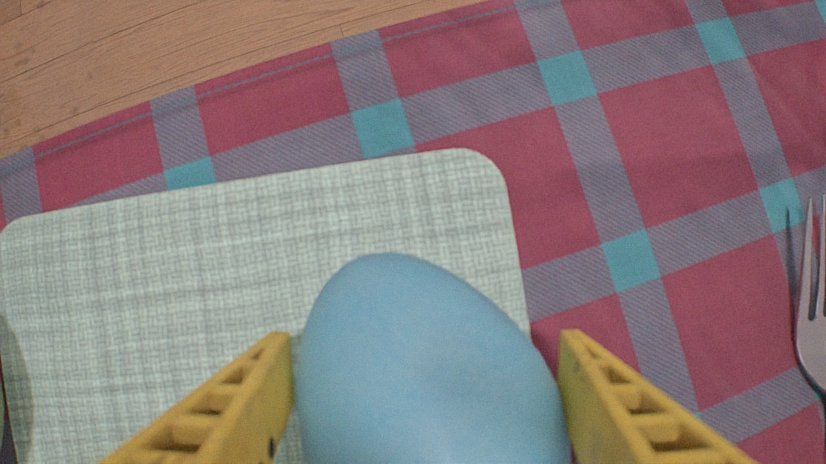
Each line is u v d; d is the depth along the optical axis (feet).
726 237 0.596
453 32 0.610
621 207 0.595
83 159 0.577
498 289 0.575
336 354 0.407
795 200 0.605
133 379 0.548
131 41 3.337
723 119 0.613
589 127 0.604
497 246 0.580
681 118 0.610
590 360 0.391
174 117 0.586
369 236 0.576
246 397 0.339
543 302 0.579
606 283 0.584
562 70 0.610
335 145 0.590
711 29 0.626
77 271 0.558
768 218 0.601
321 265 0.570
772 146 0.612
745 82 0.620
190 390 0.549
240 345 0.557
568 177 0.596
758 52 0.626
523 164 0.596
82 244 0.562
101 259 0.561
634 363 0.576
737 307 0.587
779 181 0.607
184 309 0.559
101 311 0.554
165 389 0.548
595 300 0.582
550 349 0.574
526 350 0.428
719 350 0.581
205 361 0.554
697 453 0.272
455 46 0.608
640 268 0.588
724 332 0.583
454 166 0.588
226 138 0.586
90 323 0.552
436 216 0.581
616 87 0.611
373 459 0.372
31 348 0.545
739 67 0.622
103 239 0.563
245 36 3.367
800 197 0.606
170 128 0.585
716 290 0.589
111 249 0.563
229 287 0.564
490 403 0.380
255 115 0.590
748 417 0.573
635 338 0.579
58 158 0.576
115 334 0.552
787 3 0.638
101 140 0.580
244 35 3.368
